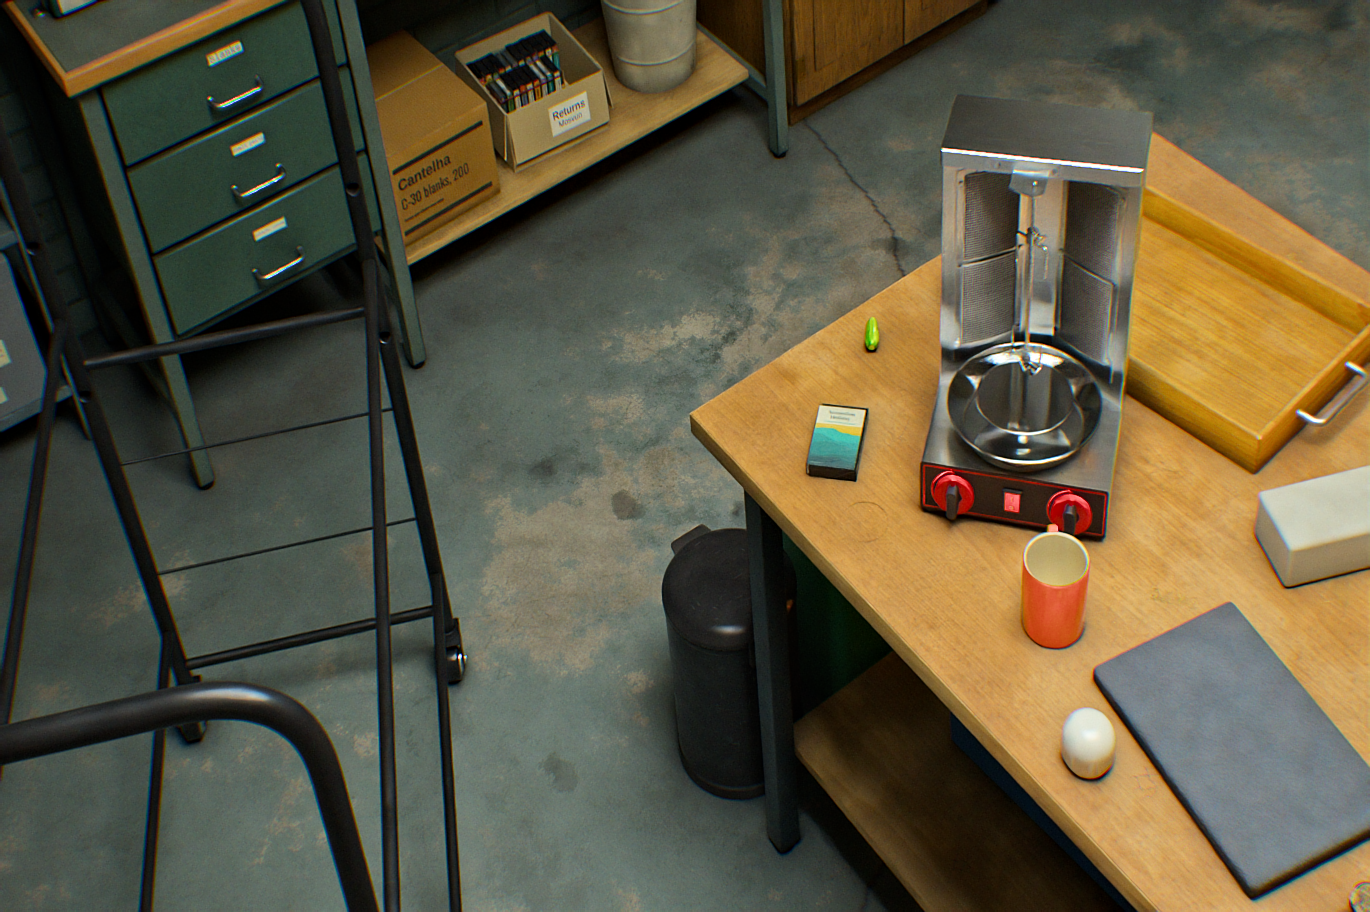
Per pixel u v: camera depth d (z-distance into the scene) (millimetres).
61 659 3431
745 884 2963
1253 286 2554
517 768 3161
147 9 3243
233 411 3858
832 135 4336
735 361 3824
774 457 2425
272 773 3204
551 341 3921
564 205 4246
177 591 3521
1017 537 2290
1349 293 2454
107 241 3745
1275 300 2530
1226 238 2573
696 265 4052
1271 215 2669
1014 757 2066
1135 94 4331
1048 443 2281
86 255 3903
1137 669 2108
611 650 3320
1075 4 4613
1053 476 2243
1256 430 2366
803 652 3172
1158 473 2343
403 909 2992
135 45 3165
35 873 3112
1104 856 1974
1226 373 2442
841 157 4274
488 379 3856
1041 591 2116
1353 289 2545
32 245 2700
